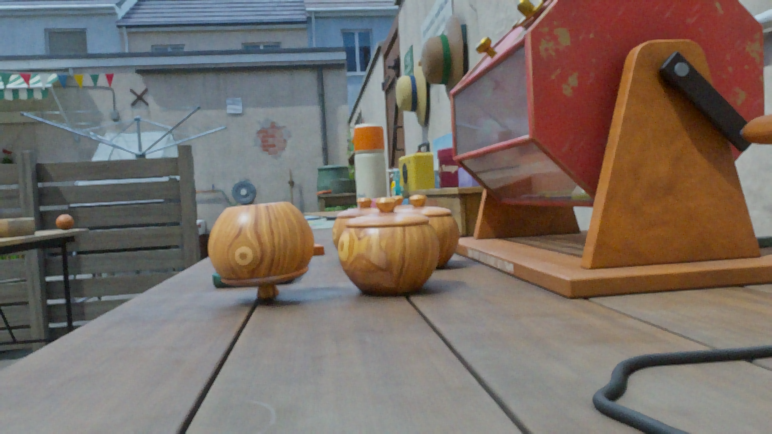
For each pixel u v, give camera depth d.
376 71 5.009
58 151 8.751
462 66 2.070
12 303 3.526
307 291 0.594
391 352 0.349
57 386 0.317
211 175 9.014
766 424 0.221
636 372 0.288
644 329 0.370
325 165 9.123
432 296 0.527
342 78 9.180
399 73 3.794
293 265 0.526
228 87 8.991
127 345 0.403
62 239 2.776
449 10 2.279
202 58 8.909
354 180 5.517
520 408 0.250
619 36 0.545
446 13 2.331
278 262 0.515
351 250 0.535
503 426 0.232
